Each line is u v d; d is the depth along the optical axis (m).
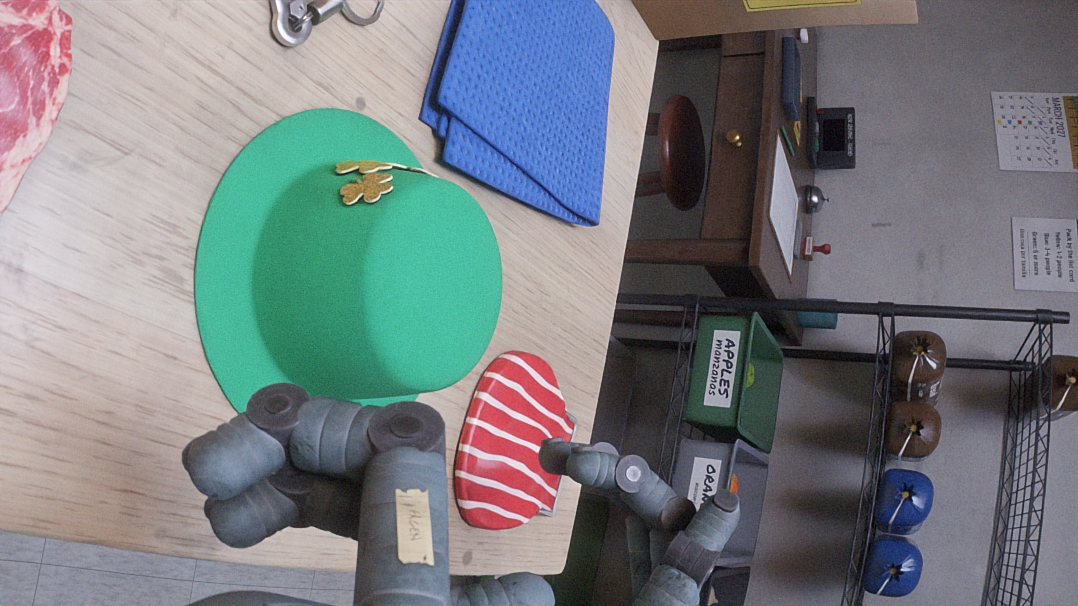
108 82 0.179
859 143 1.927
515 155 0.357
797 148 1.708
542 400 0.399
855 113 1.962
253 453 0.133
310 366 0.235
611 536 1.912
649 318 2.011
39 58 0.150
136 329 0.195
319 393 0.253
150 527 0.197
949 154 1.771
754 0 0.471
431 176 0.245
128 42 0.183
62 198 0.170
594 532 1.887
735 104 1.517
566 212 0.412
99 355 0.183
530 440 0.377
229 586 1.143
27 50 0.146
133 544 0.191
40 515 0.163
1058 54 1.660
